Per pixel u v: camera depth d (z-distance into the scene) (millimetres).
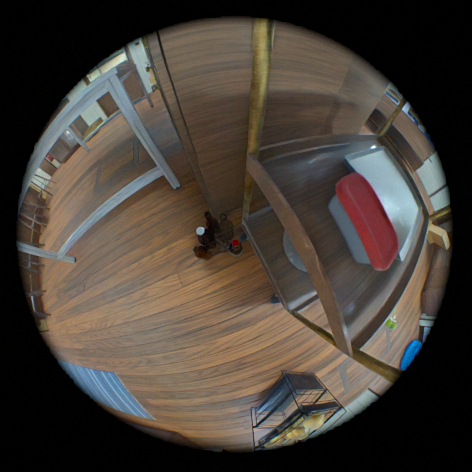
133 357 555
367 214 159
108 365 499
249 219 566
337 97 230
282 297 464
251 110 143
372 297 180
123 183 894
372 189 166
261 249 500
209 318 648
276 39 73
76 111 132
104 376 442
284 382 486
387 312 144
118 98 211
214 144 306
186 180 861
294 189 241
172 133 1021
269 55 62
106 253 747
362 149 285
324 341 577
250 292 680
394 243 143
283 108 257
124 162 965
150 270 717
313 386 369
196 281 707
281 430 161
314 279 193
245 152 380
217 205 616
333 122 351
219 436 309
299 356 564
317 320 619
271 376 535
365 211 160
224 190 530
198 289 689
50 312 543
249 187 331
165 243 756
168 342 605
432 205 812
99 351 530
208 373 551
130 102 254
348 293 188
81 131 1078
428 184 792
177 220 790
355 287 190
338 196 178
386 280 185
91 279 695
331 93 211
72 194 944
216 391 507
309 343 583
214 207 634
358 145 289
